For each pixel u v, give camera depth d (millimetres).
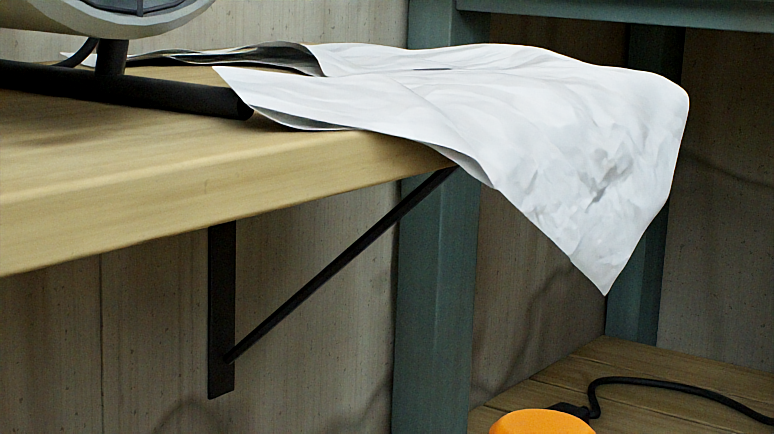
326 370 1066
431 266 1092
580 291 1497
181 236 884
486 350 1313
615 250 752
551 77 715
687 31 1503
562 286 1450
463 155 572
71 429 824
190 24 857
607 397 1333
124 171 420
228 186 461
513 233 1322
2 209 375
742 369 1438
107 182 410
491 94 636
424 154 574
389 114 552
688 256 1551
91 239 408
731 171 1501
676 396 1342
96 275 820
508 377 1368
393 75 651
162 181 431
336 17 996
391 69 755
